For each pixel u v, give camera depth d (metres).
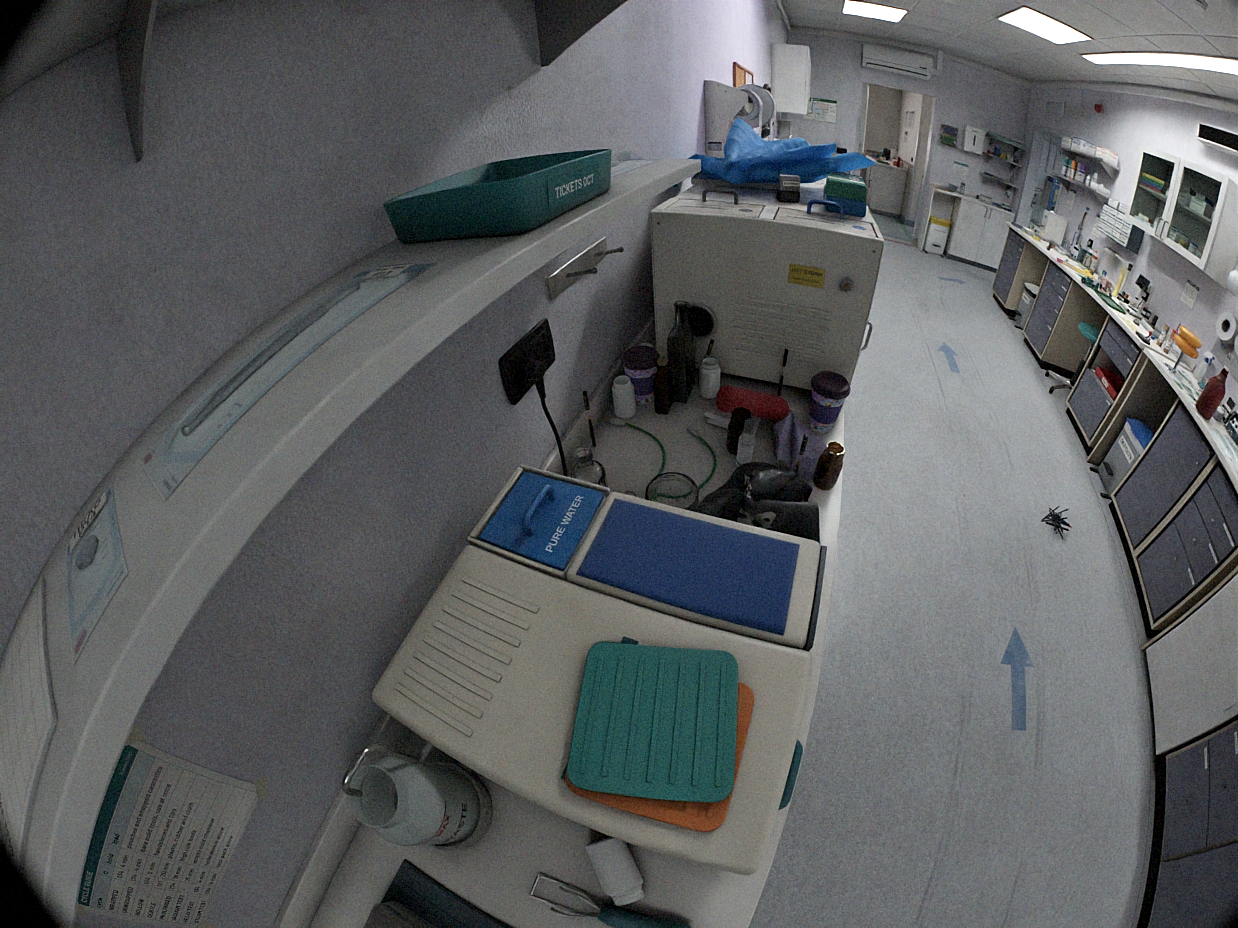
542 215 0.291
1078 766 0.770
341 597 0.376
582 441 0.867
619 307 0.931
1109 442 1.676
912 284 3.663
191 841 0.127
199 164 0.144
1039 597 1.335
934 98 3.294
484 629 0.427
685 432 0.891
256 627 0.270
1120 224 1.588
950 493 1.810
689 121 1.064
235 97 0.142
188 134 0.122
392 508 0.439
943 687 1.181
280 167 0.211
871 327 0.865
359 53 0.219
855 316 0.761
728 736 0.329
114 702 0.050
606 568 0.478
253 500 0.122
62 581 0.069
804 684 0.370
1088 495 1.667
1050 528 1.570
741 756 0.321
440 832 0.304
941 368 2.579
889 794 0.957
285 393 0.159
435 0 0.251
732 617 0.426
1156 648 0.859
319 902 0.247
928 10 1.723
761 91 1.194
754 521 0.705
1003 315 3.272
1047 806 0.719
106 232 0.093
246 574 0.262
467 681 0.384
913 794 0.935
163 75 0.075
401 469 0.444
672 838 0.274
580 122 0.586
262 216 0.215
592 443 0.868
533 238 0.275
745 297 0.826
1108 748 0.753
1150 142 1.010
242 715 0.240
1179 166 0.715
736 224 0.727
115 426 0.137
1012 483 1.807
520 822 0.397
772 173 0.831
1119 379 1.727
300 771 0.298
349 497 0.376
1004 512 1.686
